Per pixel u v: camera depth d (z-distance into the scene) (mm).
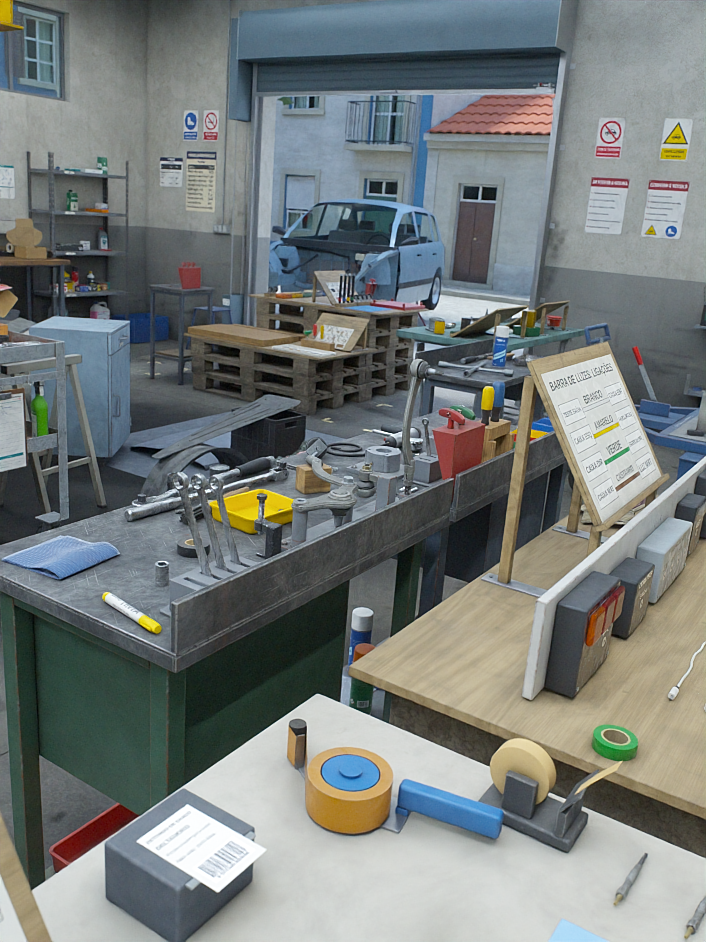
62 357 3488
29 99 7967
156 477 4478
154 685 1318
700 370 6567
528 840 1055
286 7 7925
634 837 1073
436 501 1841
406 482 1873
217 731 1507
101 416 4867
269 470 2049
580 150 6726
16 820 1640
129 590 1420
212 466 3922
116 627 1295
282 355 6574
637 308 6734
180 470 4438
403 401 7311
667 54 6237
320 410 6757
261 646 1563
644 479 1854
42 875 1692
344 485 1709
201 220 9017
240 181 8630
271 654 1597
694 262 6432
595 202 6744
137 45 8841
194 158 8897
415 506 1763
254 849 901
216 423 4843
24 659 1537
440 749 1226
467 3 6638
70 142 8441
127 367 5218
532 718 1283
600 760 1192
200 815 946
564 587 1336
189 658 1257
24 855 1651
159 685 1312
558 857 1030
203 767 1496
